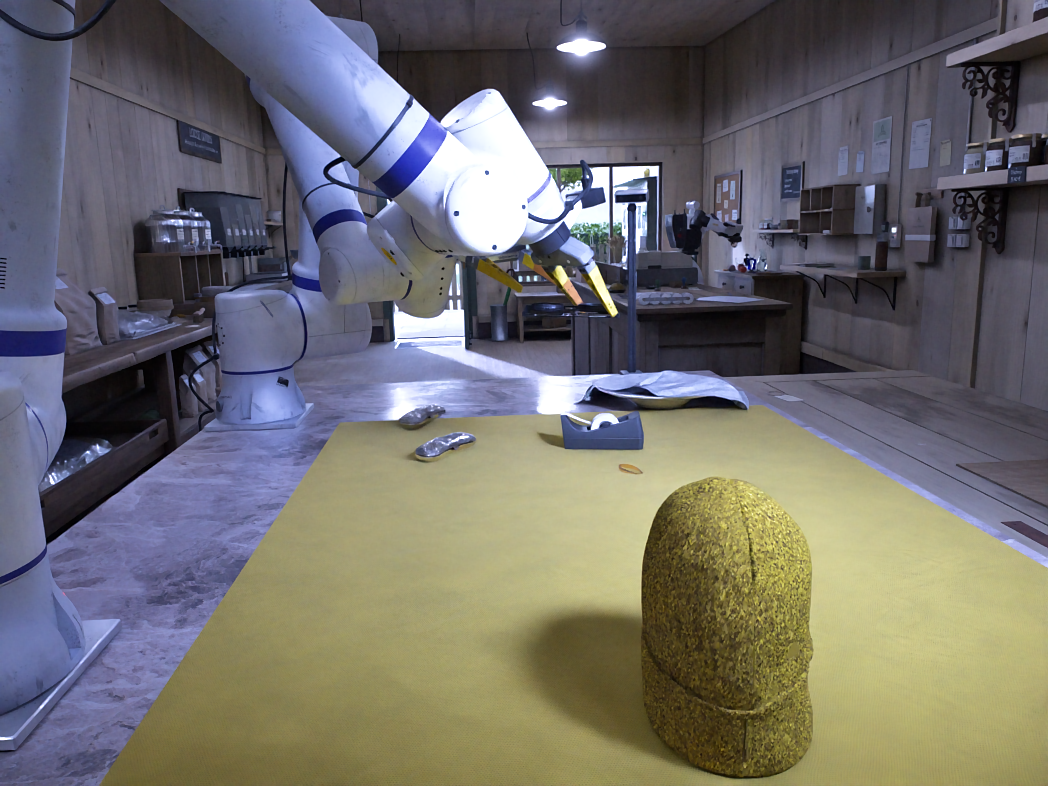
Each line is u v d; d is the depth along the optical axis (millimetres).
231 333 1670
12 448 680
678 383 1749
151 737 644
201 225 5976
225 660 759
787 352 6494
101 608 878
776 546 574
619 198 2088
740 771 574
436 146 809
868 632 777
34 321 804
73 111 4590
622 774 584
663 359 3505
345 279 1298
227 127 7552
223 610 862
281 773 596
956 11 4381
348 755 615
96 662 765
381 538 1055
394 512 1153
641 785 572
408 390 2068
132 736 646
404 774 591
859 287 5593
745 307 3421
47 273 827
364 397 1994
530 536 1047
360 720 659
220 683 720
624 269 4809
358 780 586
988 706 653
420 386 2119
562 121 9009
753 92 7500
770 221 7147
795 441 1469
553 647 766
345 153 807
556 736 631
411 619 830
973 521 1058
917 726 630
